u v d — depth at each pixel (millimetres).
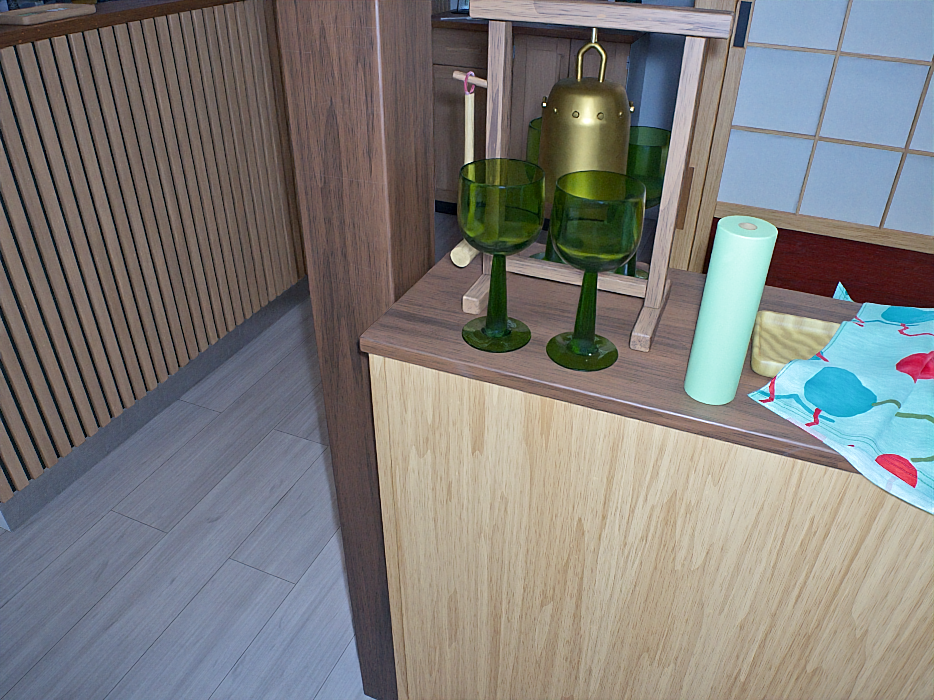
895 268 1535
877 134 1426
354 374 915
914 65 1338
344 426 975
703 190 1611
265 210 2345
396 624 1025
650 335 718
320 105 733
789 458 631
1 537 1676
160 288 1986
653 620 809
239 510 1775
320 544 1686
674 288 850
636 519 740
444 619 970
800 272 1624
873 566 654
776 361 681
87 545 1664
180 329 2086
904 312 790
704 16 600
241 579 1593
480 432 763
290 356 2374
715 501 688
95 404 1842
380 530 1064
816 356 712
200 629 1479
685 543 730
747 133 1527
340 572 1617
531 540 819
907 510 611
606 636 856
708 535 713
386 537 925
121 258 1818
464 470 803
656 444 681
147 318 1951
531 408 719
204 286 2144
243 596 1554
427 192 850
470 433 770
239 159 2164
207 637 1463
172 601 1537
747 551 704
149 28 1729
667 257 727
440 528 872
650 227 3349
